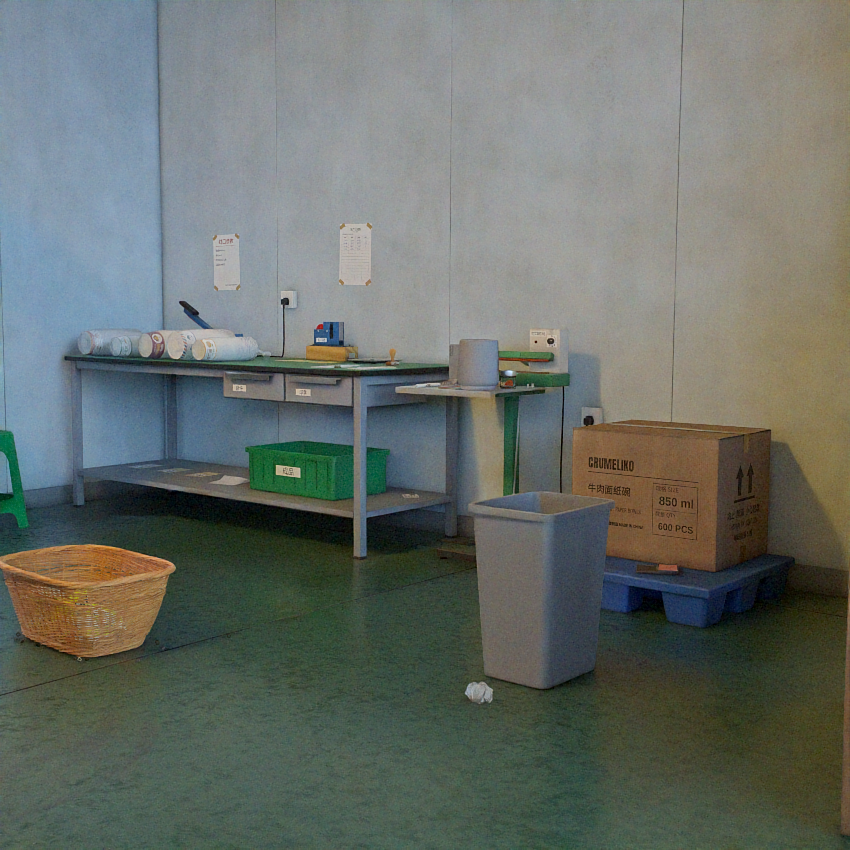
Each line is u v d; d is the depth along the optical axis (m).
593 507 3.364
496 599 3.371
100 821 2.461
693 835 2.409
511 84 5.204
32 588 3.670
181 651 3.672
